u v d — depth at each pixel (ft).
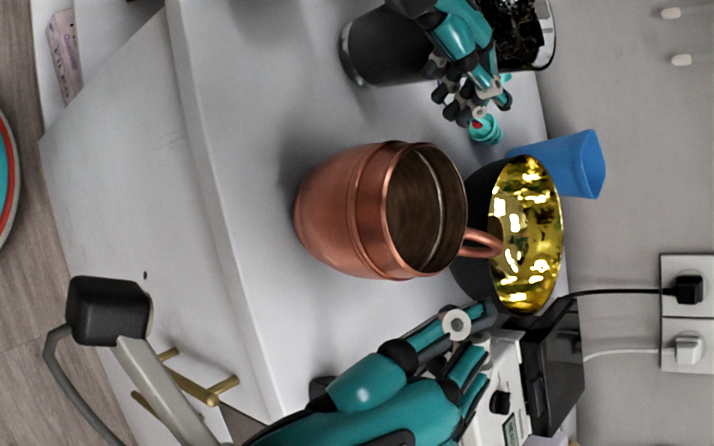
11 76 2.694
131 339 0.352
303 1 1.209
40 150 2.623
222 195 1.053
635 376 2.106
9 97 2.695
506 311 1.382
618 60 1.815
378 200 0.937
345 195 0.984
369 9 1.373
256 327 1.103
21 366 2.701
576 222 2.152
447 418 0.507
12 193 2.429
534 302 1.552
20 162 2.778
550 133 2.125
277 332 1.139
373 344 1.351
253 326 1.106
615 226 2.025
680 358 1.819
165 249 1.449
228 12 1.059
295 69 1.192
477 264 1.333
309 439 0.449
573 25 1.900
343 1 1.304
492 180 1.350
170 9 1.010
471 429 1.342
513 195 1.676
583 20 1.862
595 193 1.685
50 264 2.927
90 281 0.343
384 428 0.474
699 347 1.794
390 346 0.537
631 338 2.085
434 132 1.555
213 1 1.030
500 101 0.904
